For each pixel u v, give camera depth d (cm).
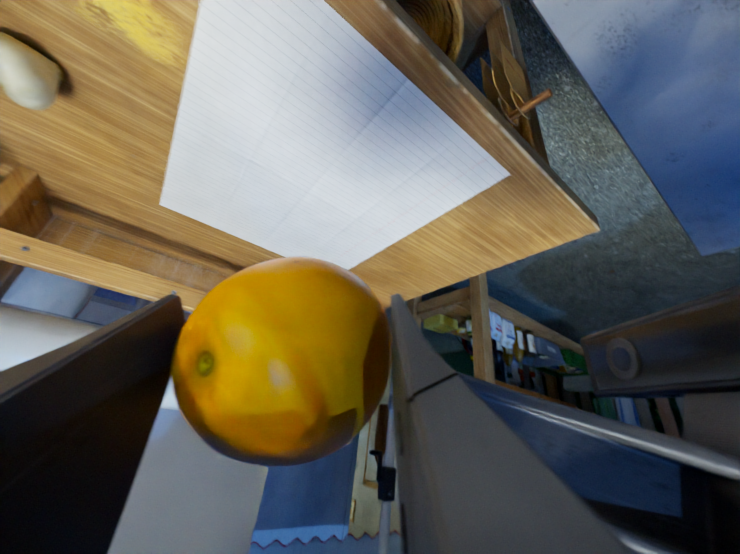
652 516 7.5
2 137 31.7
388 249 42.7
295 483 276.9
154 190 36.7
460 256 42.3
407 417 5.1
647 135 25.3
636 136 25.5
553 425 8.5
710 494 7.6
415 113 24.4
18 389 5.4
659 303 215.7
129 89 25.3
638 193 131.1
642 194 131.3
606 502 7.7
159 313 8.4
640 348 12.6
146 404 8.0
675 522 7.4
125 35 21.7
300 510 272.2
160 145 30.4
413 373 5.6
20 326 33.8
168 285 41.0
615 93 22.7
